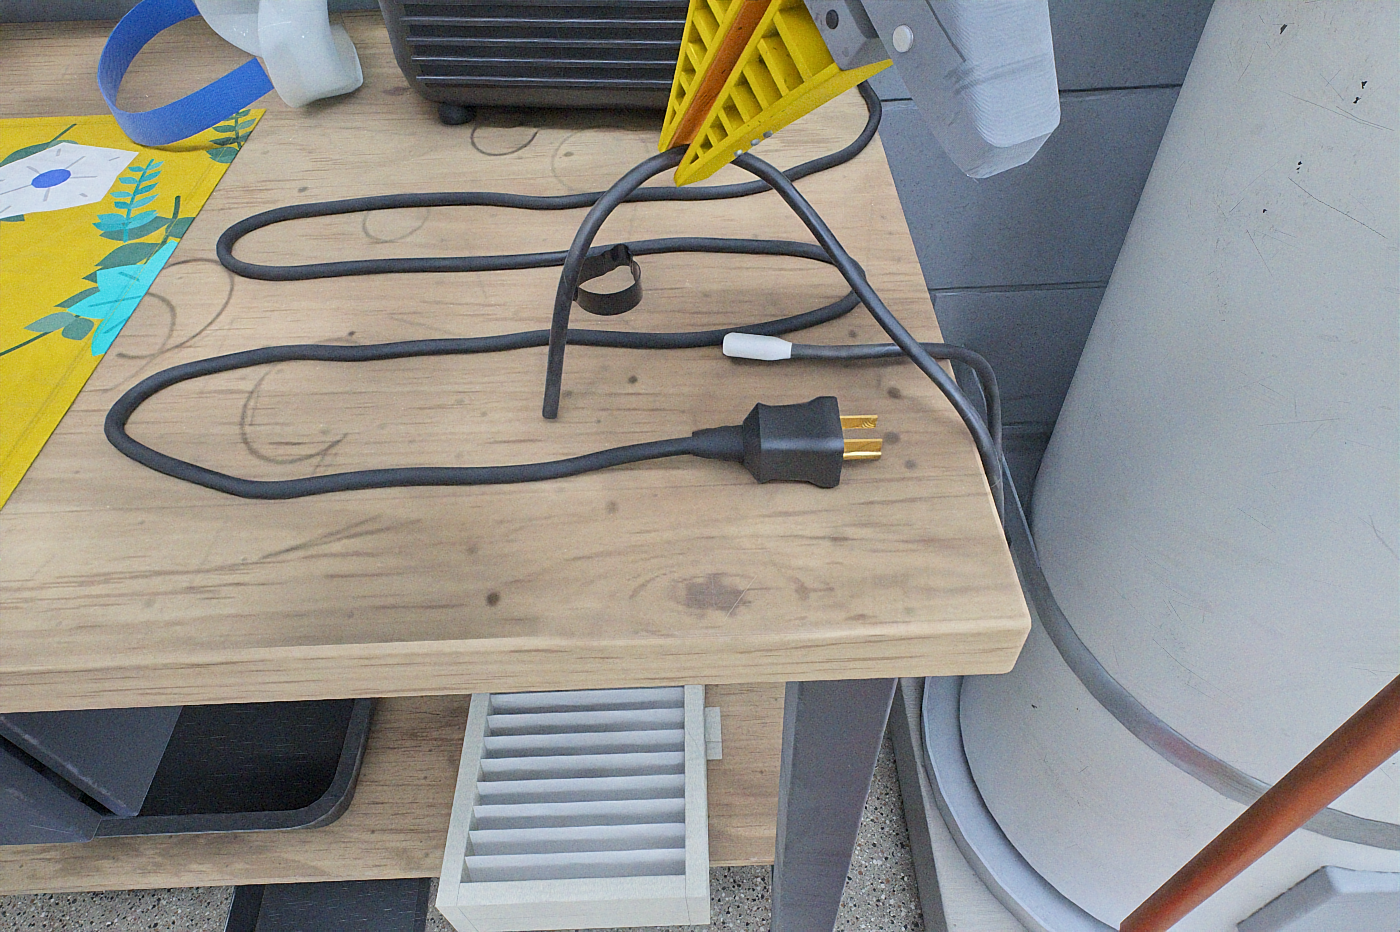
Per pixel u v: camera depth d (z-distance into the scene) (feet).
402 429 1.236
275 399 1.288
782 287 1.422
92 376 1.337
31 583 1.081
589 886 2.711
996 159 0.678
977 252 2.869
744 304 1.396
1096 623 2.252
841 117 1.793
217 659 1.007
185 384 1.317
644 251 1.487
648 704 3.197
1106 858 2.713
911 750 3.582
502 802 3.005
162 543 1.115
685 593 1.034
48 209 1.658
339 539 1.107
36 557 1.108
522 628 1.011
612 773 3.048
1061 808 2.761
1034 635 2.595
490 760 3.010
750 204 1.590
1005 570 1.039
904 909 3.538
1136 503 1.976
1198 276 1.651
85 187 1.708
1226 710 2.003
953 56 0.644
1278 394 1.544
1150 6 2.314
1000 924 3.104
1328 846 2.147
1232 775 2.109
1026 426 3.484
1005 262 2.901
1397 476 1.444
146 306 1.451
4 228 1.619
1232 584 1.808
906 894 3.575
